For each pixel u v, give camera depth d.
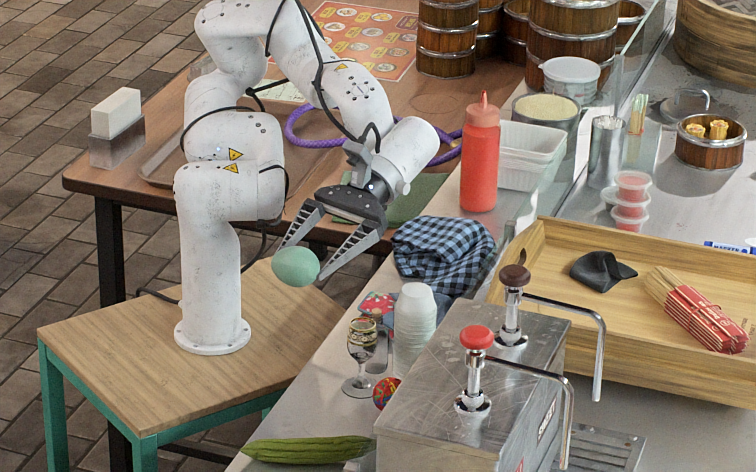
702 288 2.785
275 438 2.537
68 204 4.997
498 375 2.352
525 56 3.950
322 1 4.287
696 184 3.291
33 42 6.035
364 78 2.736
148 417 2.736
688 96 3.609
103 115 3.409
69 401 4.128
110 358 2.881
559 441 2.532
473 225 2.994
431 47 3.863
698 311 2.649
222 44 2.929
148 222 4.913
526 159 3.195
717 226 3.146
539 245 2.867
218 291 2.860
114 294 3.572
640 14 3.768
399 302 2.618
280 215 2.859
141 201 3.383
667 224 3.147
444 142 3.596
